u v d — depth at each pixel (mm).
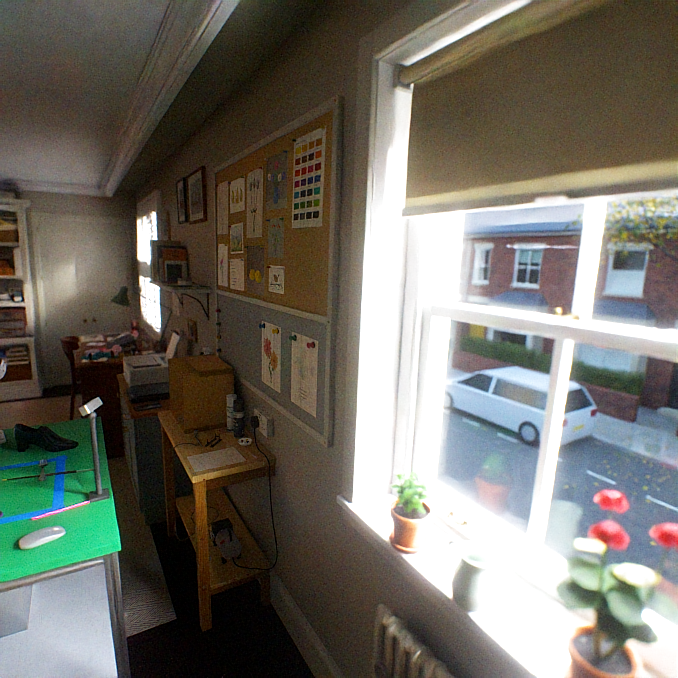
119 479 3010
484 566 863
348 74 1172
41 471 1534
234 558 1934
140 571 2131
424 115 1050
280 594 1867
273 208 1633
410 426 1259
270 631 1820
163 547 2321
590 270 866
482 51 893
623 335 759
